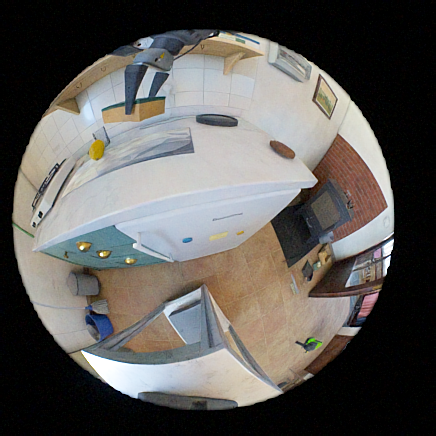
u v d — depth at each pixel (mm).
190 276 883
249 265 927
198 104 365
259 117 455
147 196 147
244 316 698
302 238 1037
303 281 792
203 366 55
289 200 300
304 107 268
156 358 66
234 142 235
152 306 727
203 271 907
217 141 232
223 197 181
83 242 205
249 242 1031
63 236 115
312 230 882
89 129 225
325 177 850
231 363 57
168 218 215
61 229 112
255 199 236
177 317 526
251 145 236
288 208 1237
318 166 911
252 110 411
